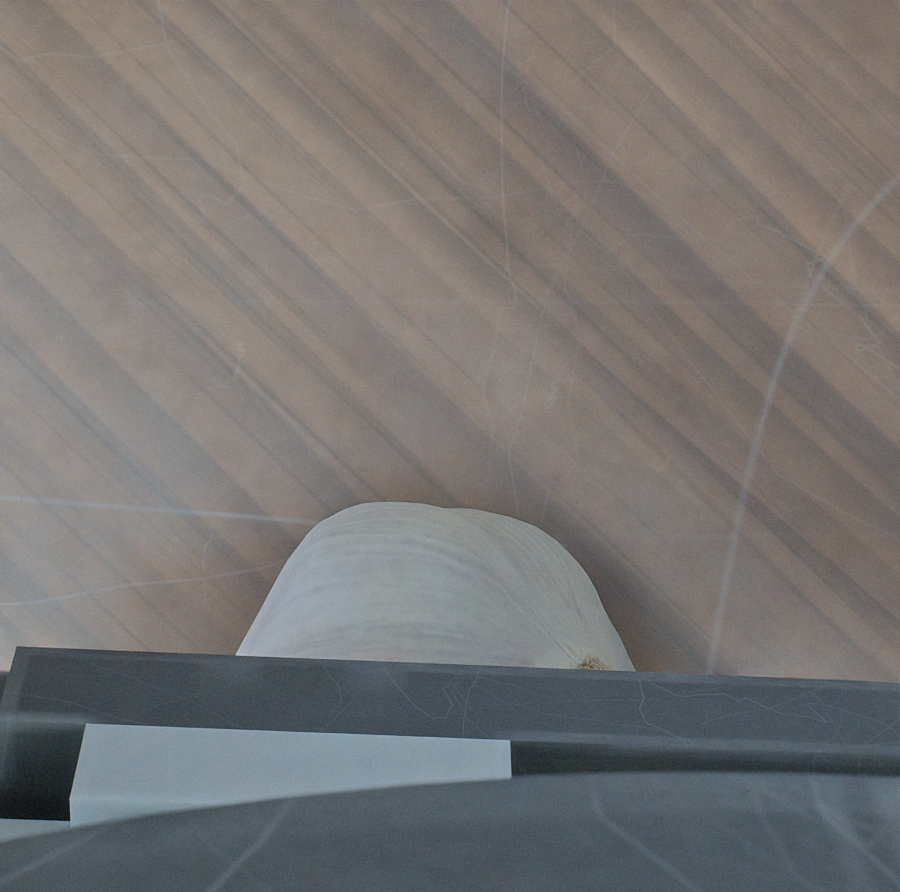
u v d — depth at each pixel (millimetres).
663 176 263
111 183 260
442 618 215
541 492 262
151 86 261
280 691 127
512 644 220
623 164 263
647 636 263
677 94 264
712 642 263
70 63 260
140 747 122
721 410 263
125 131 260
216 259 261
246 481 261
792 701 129
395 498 261
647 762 125
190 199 261
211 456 260
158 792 119
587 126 263
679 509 263
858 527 264
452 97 262
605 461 263
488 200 262
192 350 260
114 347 260
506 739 124
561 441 262
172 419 260
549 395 262
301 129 261
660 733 126
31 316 260
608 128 263
